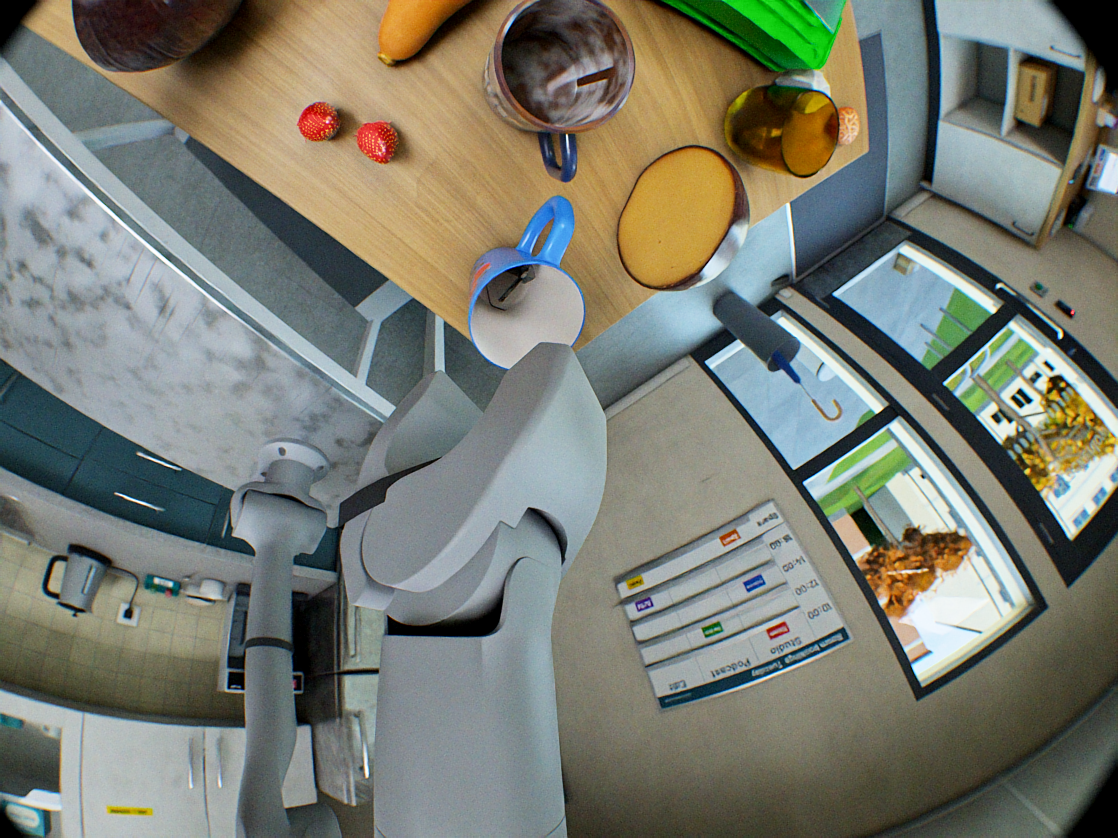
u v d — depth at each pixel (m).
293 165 0.172
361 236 0.234
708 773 0.909
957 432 0.843
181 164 0.545
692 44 0.158
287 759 0.147
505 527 0.103
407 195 0.221
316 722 0.817
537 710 0.080
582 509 0.143
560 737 1.346
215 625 0.932
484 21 0.133
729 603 1.221
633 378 1.948
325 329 1.202
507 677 0.080
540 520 0.140
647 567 1.496
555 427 0.114
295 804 0.572
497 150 0.212
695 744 1.008
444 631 0.131
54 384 0.170
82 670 0.385
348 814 0.799
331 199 0.203
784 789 0.709
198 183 0.617
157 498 0.678
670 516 1.575
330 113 0.138
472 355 1.528
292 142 0.160
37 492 0.326
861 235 1.391
